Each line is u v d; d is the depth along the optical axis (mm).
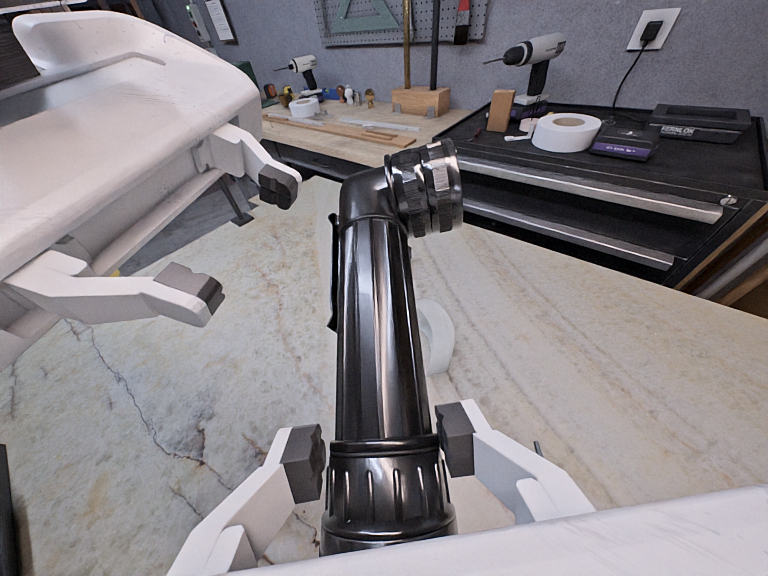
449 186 132
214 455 427
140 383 529
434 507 82
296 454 83
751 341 465
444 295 605
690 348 468
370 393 95
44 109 101
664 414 403
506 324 538
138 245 114
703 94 774
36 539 376
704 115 719
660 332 493
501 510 348
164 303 89
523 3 892
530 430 407
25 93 102
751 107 737
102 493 406
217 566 56
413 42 1179
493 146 802
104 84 119
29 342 87
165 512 382
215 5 1776
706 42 720
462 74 1134
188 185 138
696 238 611
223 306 651
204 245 842
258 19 1659
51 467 439
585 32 845
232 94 143
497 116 849
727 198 540
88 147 96
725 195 542
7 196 79
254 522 72
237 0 1673
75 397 522
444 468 95
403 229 142
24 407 518
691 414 400
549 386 448
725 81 738
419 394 100
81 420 489
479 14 963
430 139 1000
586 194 667
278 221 897
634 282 577
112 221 106
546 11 871
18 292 79
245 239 843
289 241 811
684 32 732
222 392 499
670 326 500
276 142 1381
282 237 830
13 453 460
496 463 76
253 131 167
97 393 523
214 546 60
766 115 730
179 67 139
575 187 673
